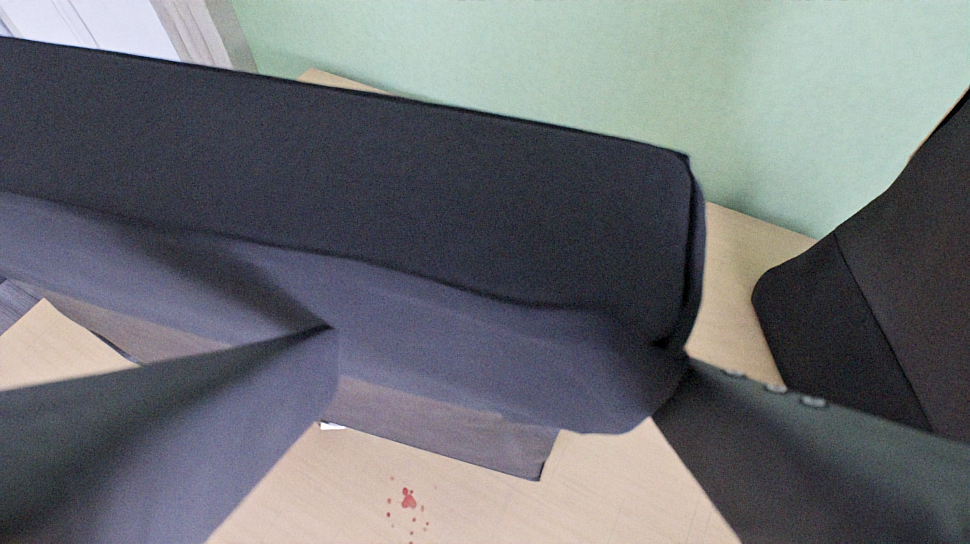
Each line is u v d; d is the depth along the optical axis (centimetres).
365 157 11.4
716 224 37.2
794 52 29.4
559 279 9.6
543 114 41.6
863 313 24.4
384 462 28.2
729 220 37.4
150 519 5.7
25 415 5.3
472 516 26.6
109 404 5.8
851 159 32.3
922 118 28.6
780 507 6.6
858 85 29.0
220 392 7.2
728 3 29.2
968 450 6.0
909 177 22.3
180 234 10.4
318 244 10.1
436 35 40.8
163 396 6.3
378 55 45.5
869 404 23.9
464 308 9.6
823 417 7.1
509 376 11.7
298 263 10.2
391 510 26.9
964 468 5.4
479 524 26.4
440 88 44.9
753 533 7.3
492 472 27.9
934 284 21.2
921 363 21.6
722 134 35.4
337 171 11.2
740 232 36.8
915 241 22.2
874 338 23.7
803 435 6.5
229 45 51.2
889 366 22.9
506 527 26.3
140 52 144.8
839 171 33.3
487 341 10.6
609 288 9.4
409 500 27.1
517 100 41.8
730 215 37.7
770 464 7.0
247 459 8.0
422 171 11.2
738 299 33.7
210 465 6.9
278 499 27.2
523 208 10.5
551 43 36.5
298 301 11.3
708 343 31.9
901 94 28.3
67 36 125.0
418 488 27.5
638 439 28.7
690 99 34.6
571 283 9.5
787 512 6.5
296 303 11.4
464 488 27.4
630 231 10.2
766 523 6.9
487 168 11.2
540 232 10.2
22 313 142.2
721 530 26.0
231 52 51.7
